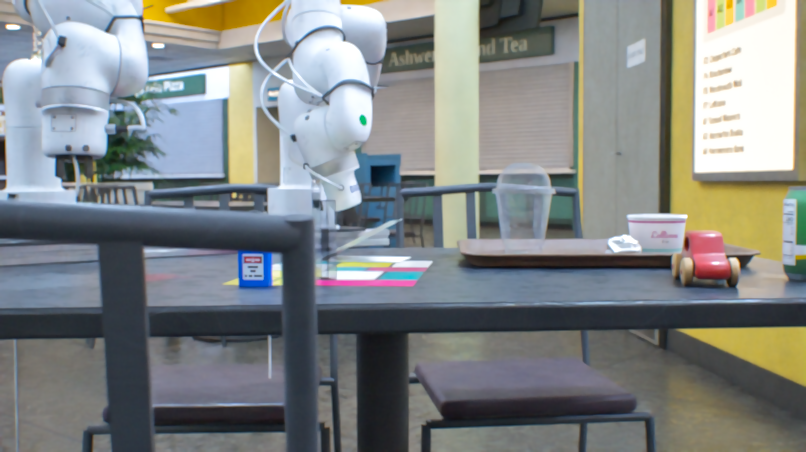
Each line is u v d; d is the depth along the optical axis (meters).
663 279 1.121
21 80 1.383
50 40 1.057
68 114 1.057
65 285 1.086
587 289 1.022
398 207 2.073
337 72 1.348
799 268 1.083
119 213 0.460
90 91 1.059
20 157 1.389
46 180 1.404
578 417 1.687
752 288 1.024
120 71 1.086
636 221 1.455
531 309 0.922
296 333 0.492
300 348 0.494
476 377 1.848
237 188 2.080
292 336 0.493
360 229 1.692
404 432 1.282
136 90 1.115
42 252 1.375
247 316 0.904
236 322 0.903
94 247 1.415
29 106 1.386
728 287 1.035
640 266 1.269
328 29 1.407
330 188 1.378
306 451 0.509
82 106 1.051
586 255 1.255
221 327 0.903
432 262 1.366
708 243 1.062
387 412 1.265
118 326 0.473
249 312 0.904
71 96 1.048
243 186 2.081
